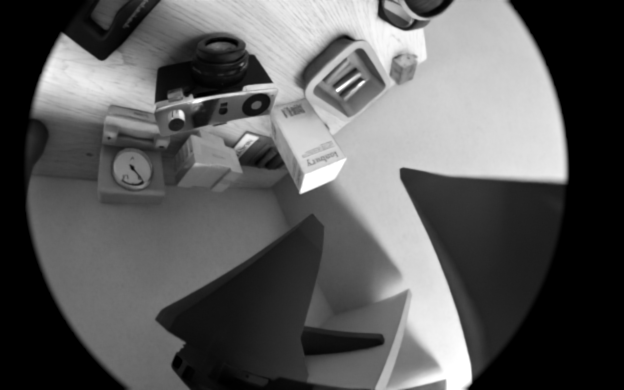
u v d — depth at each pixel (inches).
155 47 5.06
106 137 5.56
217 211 15.15
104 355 3.22
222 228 14.54
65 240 4.80
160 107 4.90
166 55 5.63
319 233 3.71
